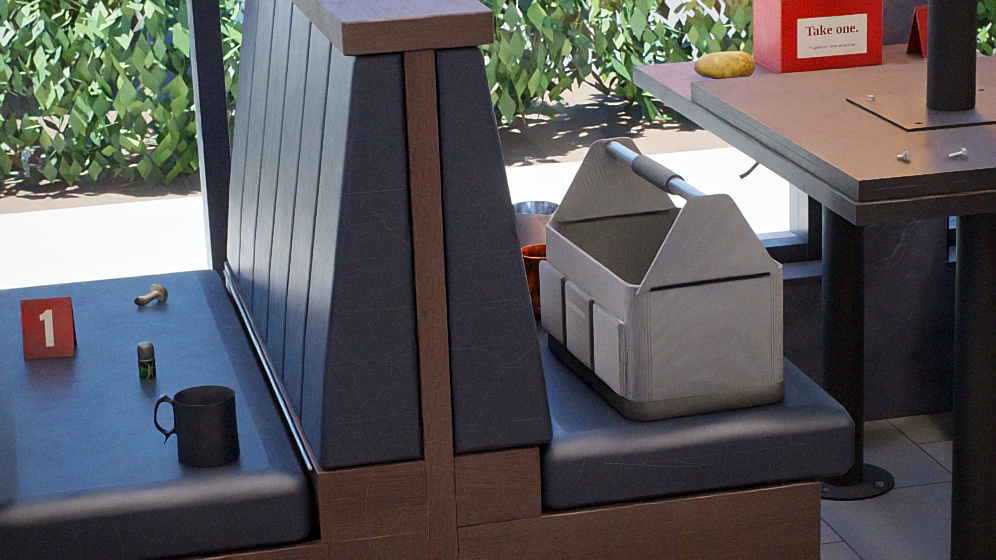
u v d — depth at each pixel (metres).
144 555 3.009
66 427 3.259
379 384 3.021
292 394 3.279
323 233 3.057
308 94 3.233
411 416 3.044
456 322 3.022
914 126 3.403
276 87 3.539
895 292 4.424
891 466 4.245
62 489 3.021
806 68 4.008
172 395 3.378
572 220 3.498
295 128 3.335
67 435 3.226
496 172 2.979
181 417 3.072
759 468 3.182
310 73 3.225
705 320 3.168
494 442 3.081
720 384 3.201
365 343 3.001
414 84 2.921
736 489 3.194
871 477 4.179
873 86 3.726
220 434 3.074
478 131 2.958
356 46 2.886
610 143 3.477
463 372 3.044
